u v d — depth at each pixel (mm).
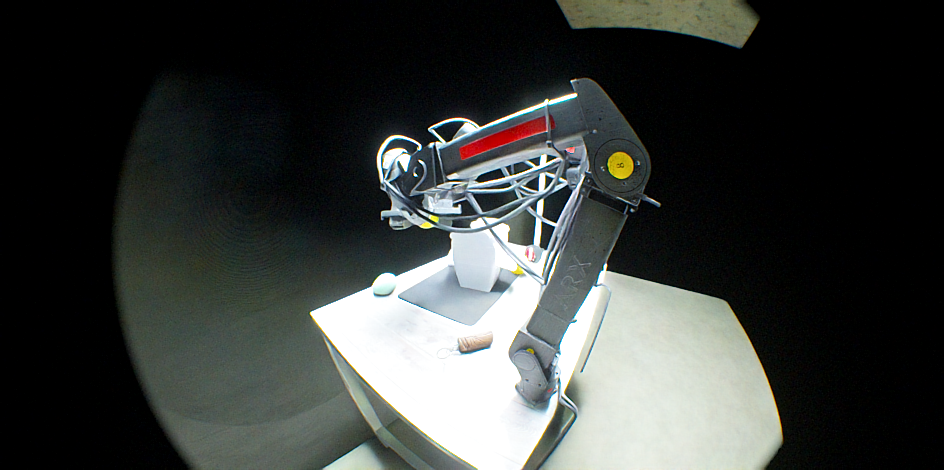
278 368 451
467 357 416
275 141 375
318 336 571
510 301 622
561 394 307
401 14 495
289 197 447
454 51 745
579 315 549
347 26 387
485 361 407
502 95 1100
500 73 1037
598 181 180
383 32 484
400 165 340
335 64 422
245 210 354
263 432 358
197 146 204
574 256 225
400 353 413
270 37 236
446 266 836
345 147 543
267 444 356
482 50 874
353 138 554
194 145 196
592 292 663
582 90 161
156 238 144
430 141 795
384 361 386
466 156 267
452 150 274
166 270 173
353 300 583
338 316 504
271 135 361
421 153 299
